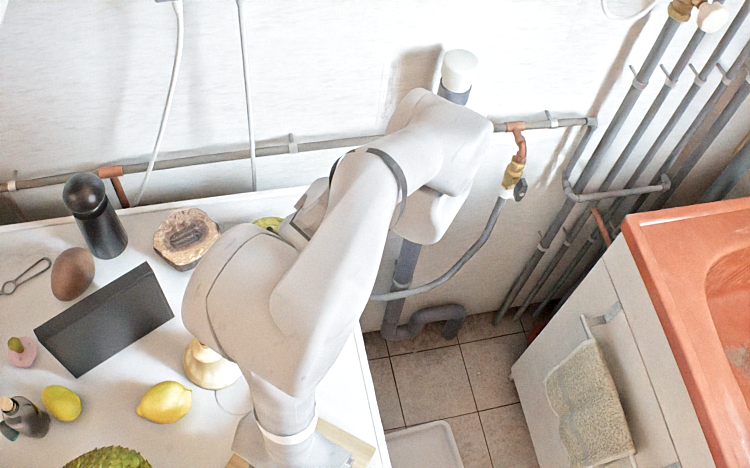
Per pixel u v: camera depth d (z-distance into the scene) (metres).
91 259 0.789
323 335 0.277
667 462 0.937
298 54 0.814
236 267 0.287
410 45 0.843
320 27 0.782
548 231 1.339
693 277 0.933
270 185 1.053
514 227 1.374
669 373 0.921
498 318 1.720
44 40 0.688
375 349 1.701
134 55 0.747
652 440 0.979
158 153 0.918
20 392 0.719
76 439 0.698
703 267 0.946
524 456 1.571
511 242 1.435
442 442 1.572
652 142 1.188
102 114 0.820
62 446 0.690
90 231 0.772
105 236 0.791
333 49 0.820
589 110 1.055
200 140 0.916
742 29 0.935
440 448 1.563
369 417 0.755
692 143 1.224
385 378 1.658
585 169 1.146
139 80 0.785
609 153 1.191
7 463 0.669
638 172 1.190
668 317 0.888
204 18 0.726
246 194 0.909
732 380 0.841
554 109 1.033
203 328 0.290
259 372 0.290
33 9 0.647
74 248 0.781
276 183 1.052
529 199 1.281
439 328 1.751
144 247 0.850
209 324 0.287
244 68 0.740
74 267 0.762
